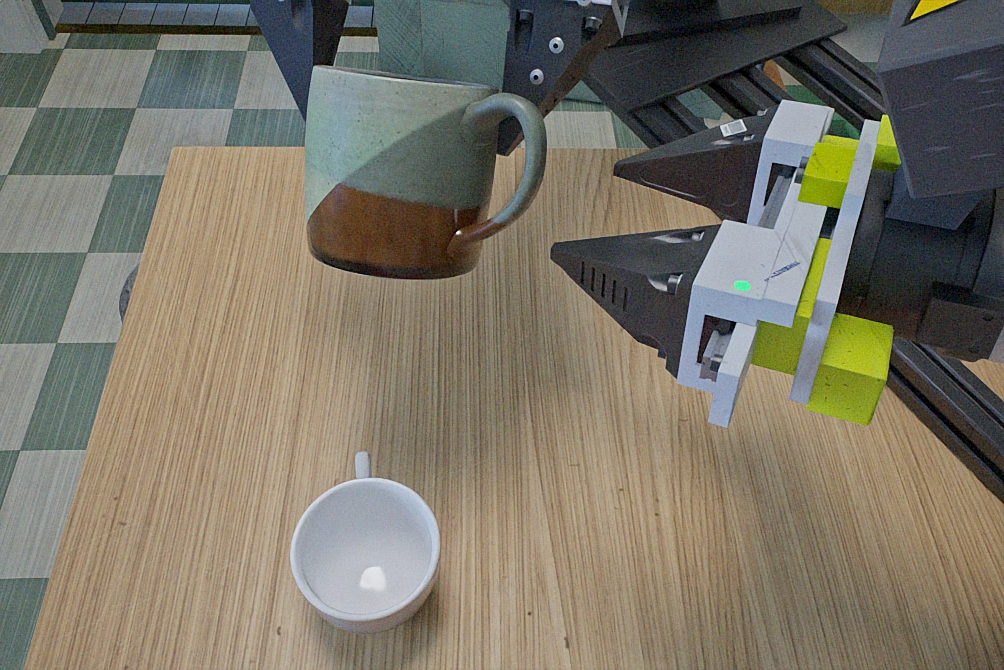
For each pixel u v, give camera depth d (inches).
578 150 25.13
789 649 16.69
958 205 10.25
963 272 10.50
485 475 18.66
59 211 70.26
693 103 79.09
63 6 87.24
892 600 17.37
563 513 18.20
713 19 26.28
